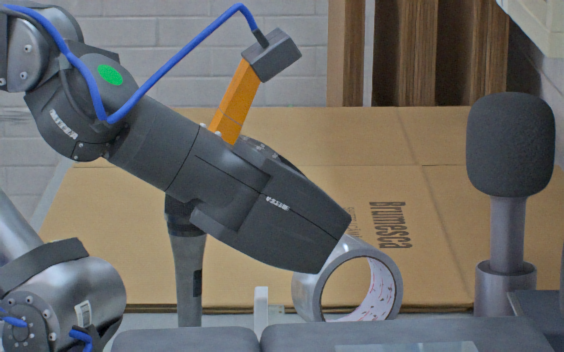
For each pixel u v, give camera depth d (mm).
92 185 2212
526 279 1615
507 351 915
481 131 1574
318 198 1383
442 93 3318
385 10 3229
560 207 2099
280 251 1388
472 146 1587
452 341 931
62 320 1357
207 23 3975
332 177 2248
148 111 1343
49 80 1337
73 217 2063
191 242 1589
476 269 1635
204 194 1365
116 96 1320
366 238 1969
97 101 1303
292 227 1385
